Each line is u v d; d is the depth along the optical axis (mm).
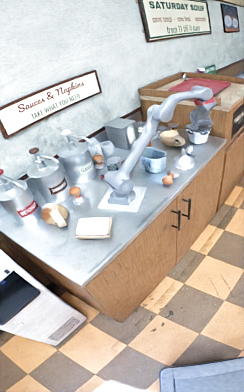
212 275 1624
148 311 1495
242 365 626
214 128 1405
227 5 1891
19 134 1046
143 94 1513
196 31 1683
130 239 933
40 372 1198
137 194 1097
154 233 1091
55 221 1004
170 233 1257
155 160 1141
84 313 1542
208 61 2079
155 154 1219
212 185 1501
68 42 976
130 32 1212
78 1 863
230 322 1323
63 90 1090
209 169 1326
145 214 1015
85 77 1145
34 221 1062
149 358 1227
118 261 941
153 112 894
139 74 1452
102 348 1322
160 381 682
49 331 1200
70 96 1138
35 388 1096
